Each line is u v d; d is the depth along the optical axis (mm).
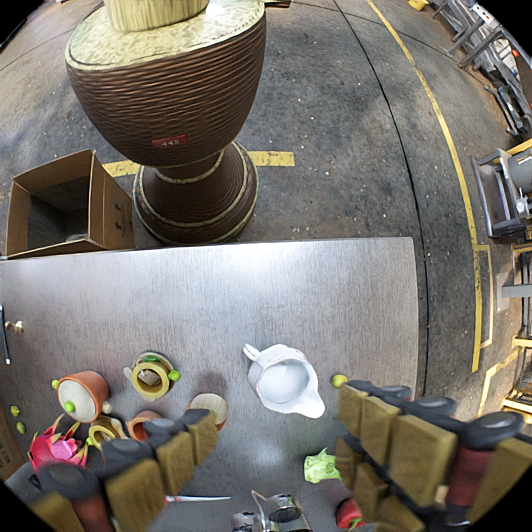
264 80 1297
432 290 1313
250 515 273
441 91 1565
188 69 265
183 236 1000
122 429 311
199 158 533
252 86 390
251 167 1048
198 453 76
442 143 1459
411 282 412
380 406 60
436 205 1377
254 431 353
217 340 360
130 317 346
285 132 1274
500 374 1384
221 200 958
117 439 53
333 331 384
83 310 335
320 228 1245
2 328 295
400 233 1311
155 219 960
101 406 276
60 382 257
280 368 363
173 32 233
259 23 266
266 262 380
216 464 337
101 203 765
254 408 357
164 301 355
